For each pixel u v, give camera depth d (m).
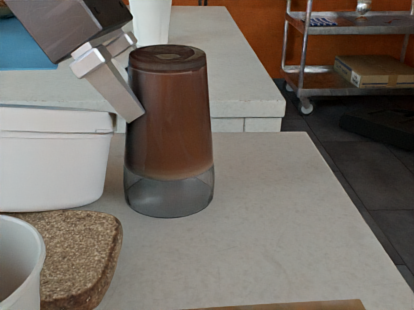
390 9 2.884
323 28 2.385
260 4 2.824
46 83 0.654
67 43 0.307
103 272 0.264
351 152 2.191
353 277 0.301
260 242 0.331
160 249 0.322
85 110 0.317
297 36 2.914
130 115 0.327
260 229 0.345
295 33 2.906
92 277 0.260
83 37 0.305
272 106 0.611
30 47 0.828
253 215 0.362
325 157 2.137
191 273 0.300
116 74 0.318
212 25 1.072
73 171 0.313
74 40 0.306
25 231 0.201
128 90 0.322
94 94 0.616
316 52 2.962
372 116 2.338
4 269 0.213
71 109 0.311
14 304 0.167
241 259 0.314
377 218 1.695
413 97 2.929
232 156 0.455
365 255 0.321
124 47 0.378
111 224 0.302
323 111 2.681
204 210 0.367
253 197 0.386
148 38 0.865
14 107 0.291
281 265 0.309
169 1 0.855
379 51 2.985
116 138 0.489
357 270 0.307
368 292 0.289
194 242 0.329
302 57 2.443
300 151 0.468
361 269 0.308
